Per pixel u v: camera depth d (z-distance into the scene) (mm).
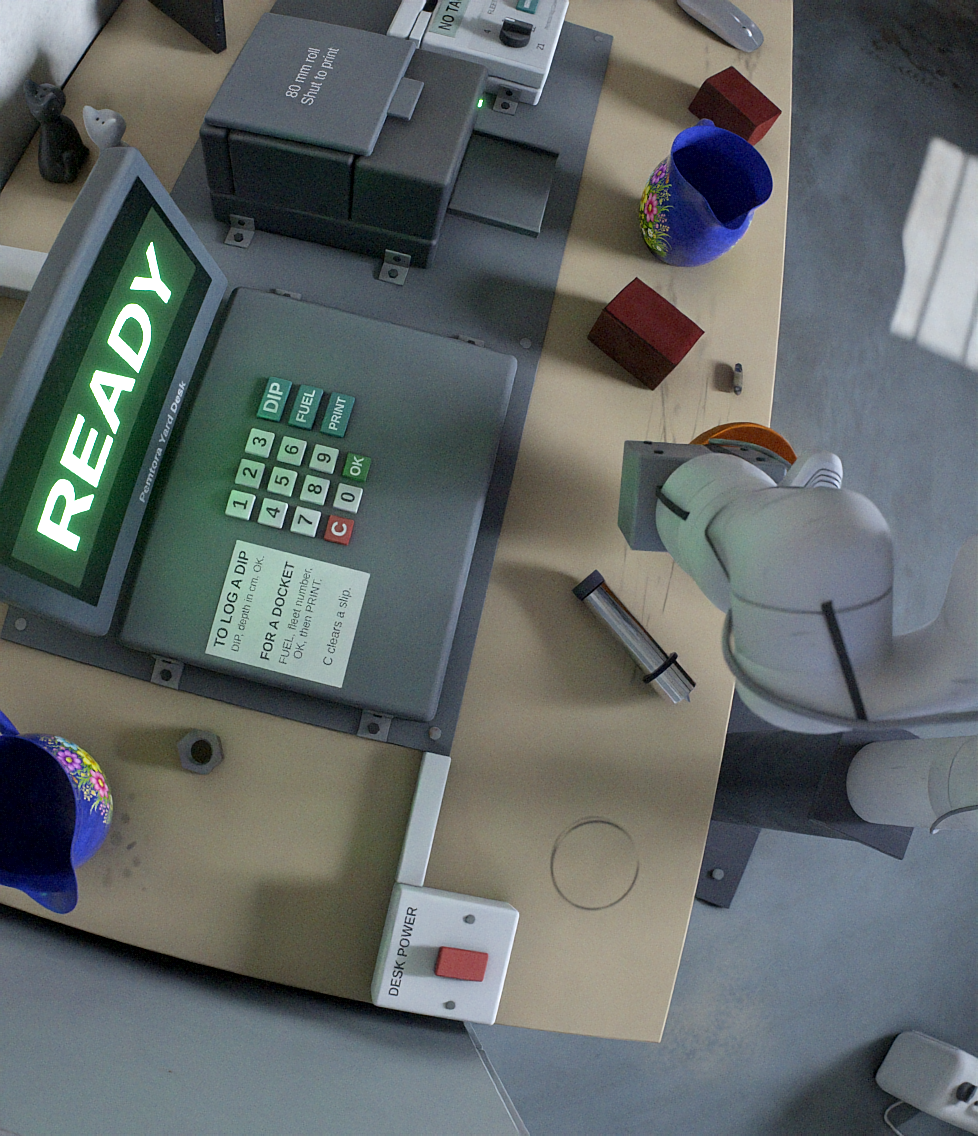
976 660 285
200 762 593
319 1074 460
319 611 594
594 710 655
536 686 650
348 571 603
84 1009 448
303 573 597
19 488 440
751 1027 1353
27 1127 284
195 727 597
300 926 583
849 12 1945
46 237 645
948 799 681
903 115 1880
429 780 606
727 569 400
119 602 601
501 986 563
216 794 591
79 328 462
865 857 1453
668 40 818
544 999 604
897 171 1821
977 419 1704
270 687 610
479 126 741
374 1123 405
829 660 315
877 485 1609
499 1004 597
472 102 599
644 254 747
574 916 621
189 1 661
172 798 584
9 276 611
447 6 705
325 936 585
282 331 629
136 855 570
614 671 664
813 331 1654
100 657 590
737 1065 1334
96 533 523
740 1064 1335
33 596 470
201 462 598
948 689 295
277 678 580
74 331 458
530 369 698
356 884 597
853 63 1888
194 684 600
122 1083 364
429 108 590
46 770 566
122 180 464
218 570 586
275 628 586
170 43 706
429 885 606
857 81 1872
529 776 636
